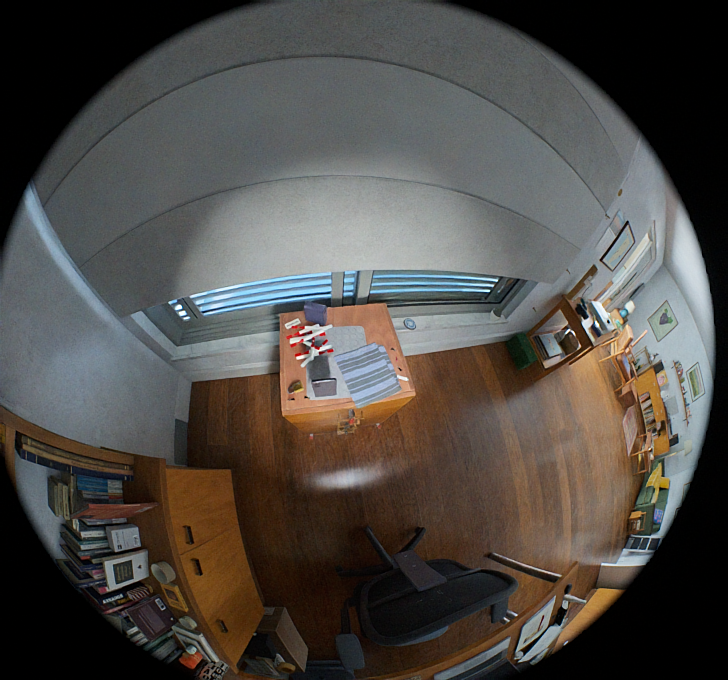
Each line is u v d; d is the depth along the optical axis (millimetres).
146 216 309
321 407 663
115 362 562
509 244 658
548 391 1444
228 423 1175
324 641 377
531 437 1221
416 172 413
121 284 438
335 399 679
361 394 680
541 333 1591
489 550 780
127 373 643
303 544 845
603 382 1558
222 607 257
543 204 446
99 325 455
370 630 168
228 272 604
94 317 419
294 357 744
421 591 302
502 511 936
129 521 257
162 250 429
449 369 1495
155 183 247
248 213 447
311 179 407
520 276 853
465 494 1031
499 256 723
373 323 845
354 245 628
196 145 221
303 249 606
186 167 259
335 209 502
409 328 1179
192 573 280
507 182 404
